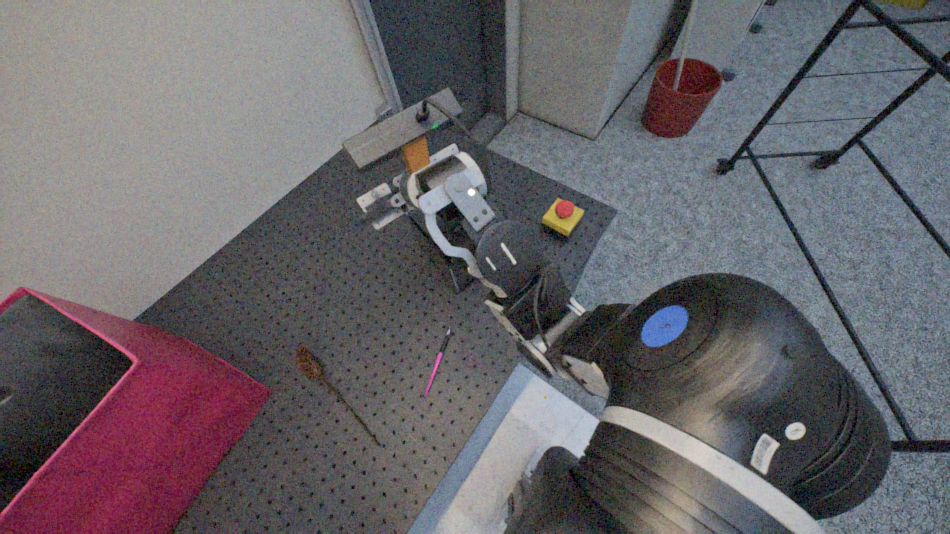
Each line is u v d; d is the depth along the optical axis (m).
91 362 0.598
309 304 0.755
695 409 0.149
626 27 1.407
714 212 1.613
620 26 1.401
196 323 0.753
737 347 0.148
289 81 0.789
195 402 0.520
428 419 0.621
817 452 0.142
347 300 0.753
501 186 0.883
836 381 0.153
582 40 1.535
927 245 1.452
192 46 0.622
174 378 0.476
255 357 0.704
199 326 0.749
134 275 0.727
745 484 0.132
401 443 0.605
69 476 0.399
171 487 0.531
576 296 1.456
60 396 0.576
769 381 0.140
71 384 0.584
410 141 0.336
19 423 0.538
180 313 0.768
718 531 0.126
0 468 0.534
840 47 2.152
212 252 0.839
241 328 0.739
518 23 1.638
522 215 0.832
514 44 1.697
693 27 1.911
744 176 1.705
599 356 0.261
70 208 0.596
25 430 0.546
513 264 0.329
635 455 0.152
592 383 0.295
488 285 0.388
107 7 0.520
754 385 0.140
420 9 1.278
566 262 0.759
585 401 1.250
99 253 0.660
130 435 0.448
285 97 0.799
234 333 0.734
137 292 0.747
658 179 1.737
